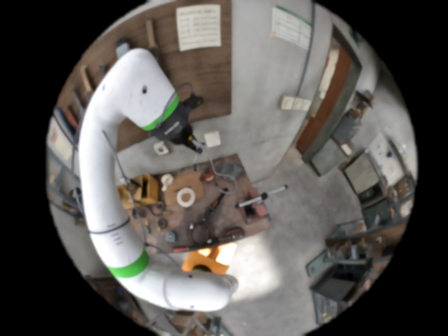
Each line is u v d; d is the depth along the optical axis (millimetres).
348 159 1431
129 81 62
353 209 1150
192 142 266
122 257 66
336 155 1161
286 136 872
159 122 145
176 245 467
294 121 728
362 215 987
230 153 831
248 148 851
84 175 56
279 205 1417
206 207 619
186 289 85
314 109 2429
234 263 974
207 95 393
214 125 567
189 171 763
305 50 229
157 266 121
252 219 558
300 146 1926
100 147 85
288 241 1099
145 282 65
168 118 159
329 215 1216
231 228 548
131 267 69
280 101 527
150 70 77
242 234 511
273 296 582
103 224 66
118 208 112
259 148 900
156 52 143
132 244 103
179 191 668
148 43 103
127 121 311
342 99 672
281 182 1629
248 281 800
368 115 773
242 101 487
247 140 765
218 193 672
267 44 230
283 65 330
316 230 1119
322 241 987
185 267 458
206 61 261
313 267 734
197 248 465
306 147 1768
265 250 1062
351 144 1134
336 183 1552
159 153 533
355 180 1303
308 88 466
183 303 57
